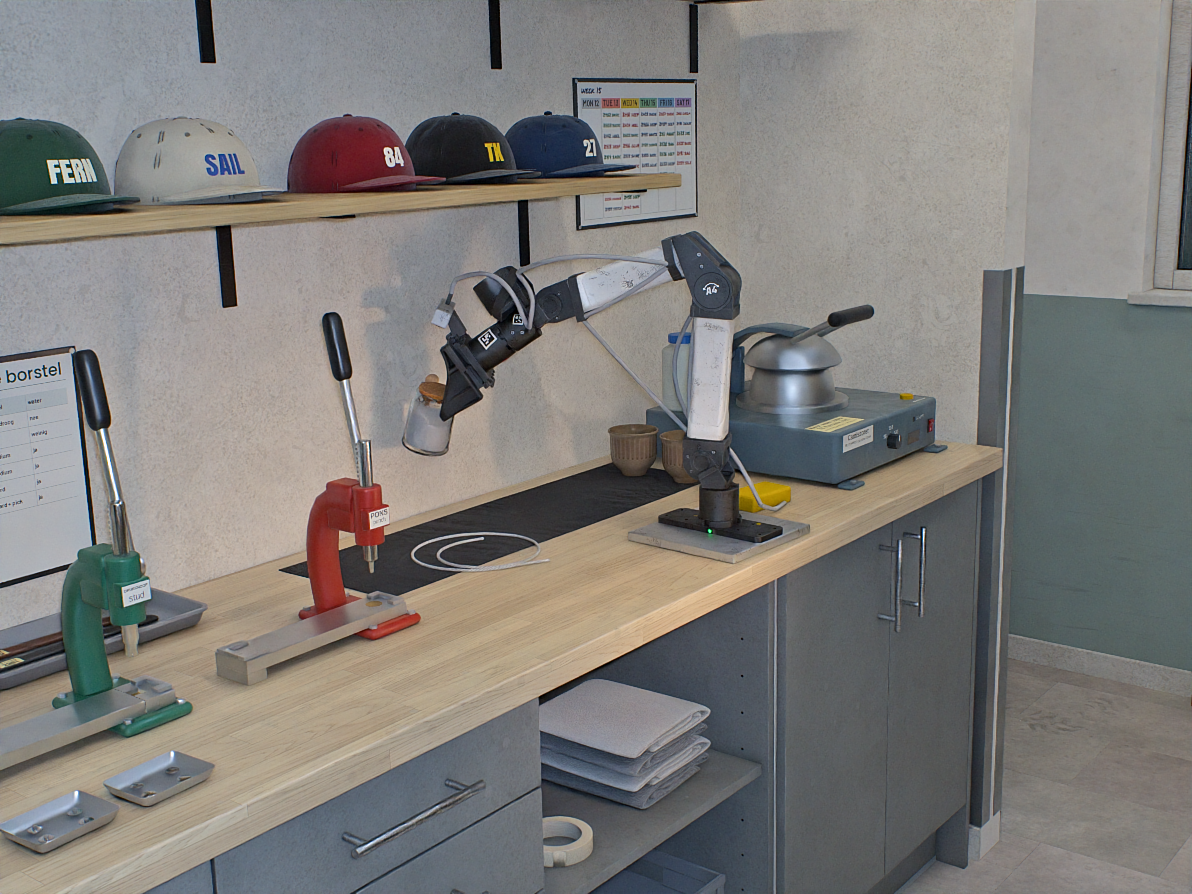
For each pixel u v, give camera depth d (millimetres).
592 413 2778
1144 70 3627
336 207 1844
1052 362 3920
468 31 2385
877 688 2569
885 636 2569
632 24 2728
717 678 2359
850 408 2698
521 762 1787
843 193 2940
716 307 2115
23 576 1862
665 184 2401
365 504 1823
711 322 2134
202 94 1993
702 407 2175
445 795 1682
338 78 2180
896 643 2609
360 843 1538
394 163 2032
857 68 2868
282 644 1734
